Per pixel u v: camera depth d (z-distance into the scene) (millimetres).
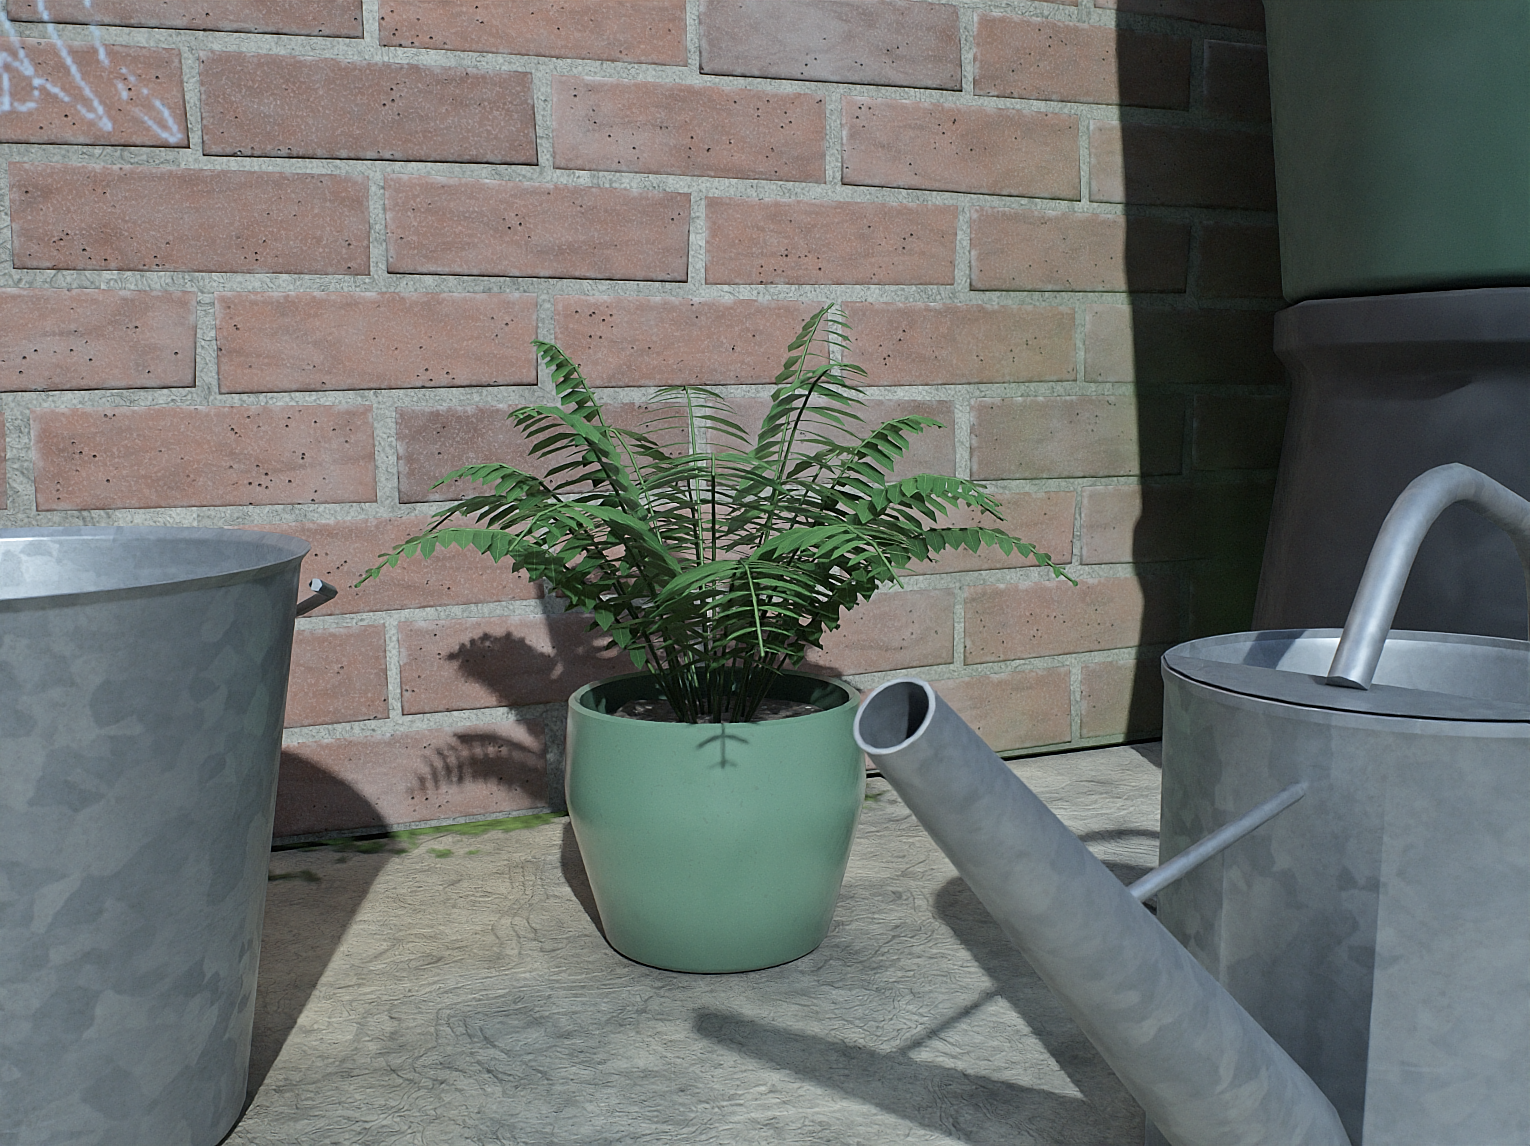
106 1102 529
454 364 1003
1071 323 1202
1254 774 497
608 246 1037
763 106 1073
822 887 780
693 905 753
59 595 473
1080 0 1173
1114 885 388
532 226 1013
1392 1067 476
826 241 1106
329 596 626
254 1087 649
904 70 1114
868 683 1165
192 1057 561
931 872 936
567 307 1030
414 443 998
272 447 962
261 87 932
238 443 953
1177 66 1216
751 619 743
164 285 926
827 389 810
